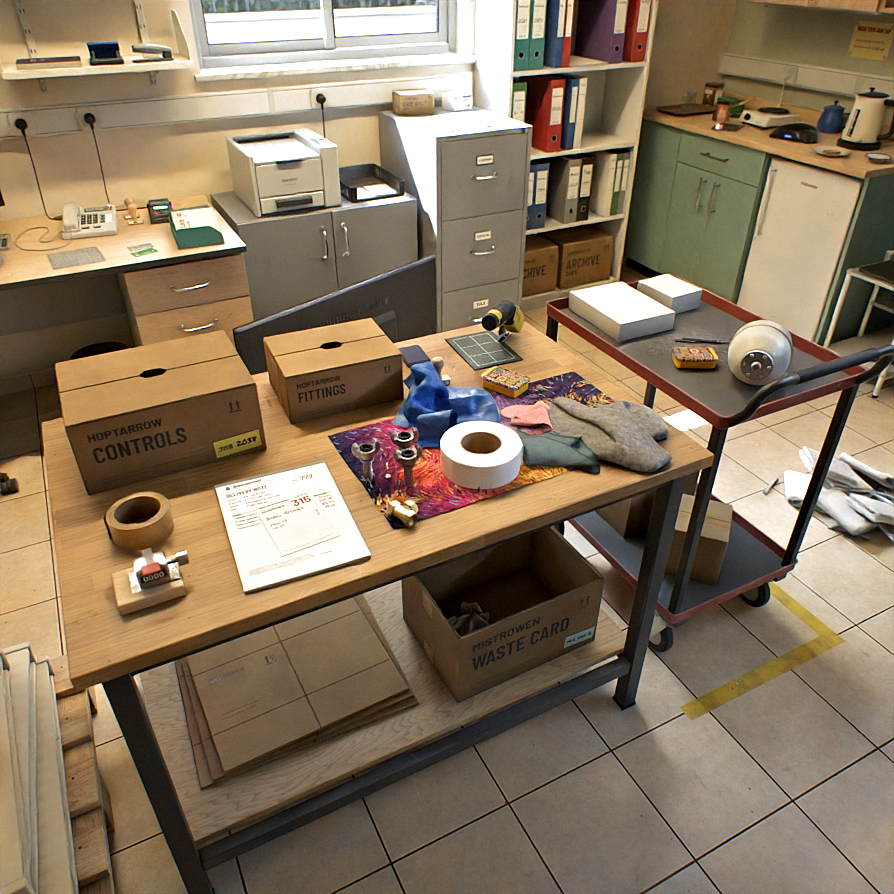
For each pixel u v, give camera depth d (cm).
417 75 341.6
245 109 311.8
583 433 148.8
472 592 201.2
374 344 163.1
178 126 307.1
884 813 171.2
